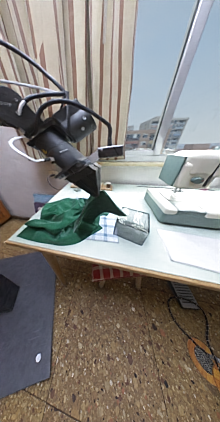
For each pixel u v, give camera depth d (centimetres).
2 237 97.4
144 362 39.7
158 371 38.1
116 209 23.8
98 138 44.0
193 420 31.2
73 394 34.9
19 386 35.9
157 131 54.6
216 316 49.8
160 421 31.2
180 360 39.9
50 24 29.1
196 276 19.2
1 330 47.0
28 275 67.0
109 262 22.1
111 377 37.3
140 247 24.9
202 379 36.6
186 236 27.3
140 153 59.8
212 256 22.3
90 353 41.7
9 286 53.2
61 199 47.9
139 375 37.5
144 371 38.1
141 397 34.2
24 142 51.0
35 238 27.6
